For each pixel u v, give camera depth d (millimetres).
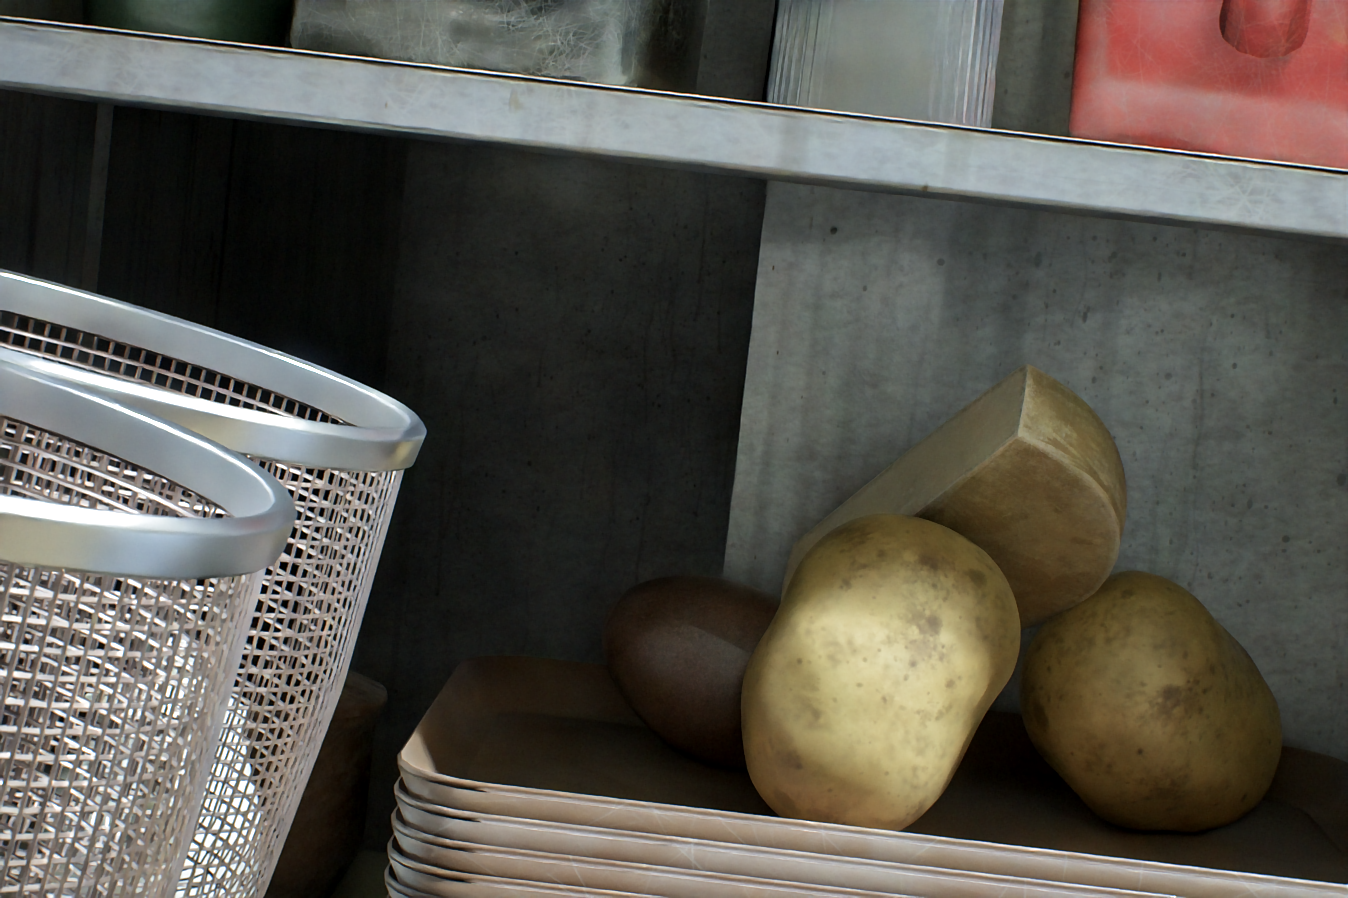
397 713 2148
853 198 1006
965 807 922
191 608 548
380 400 637
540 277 2114
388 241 1830
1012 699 1021
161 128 1117
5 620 385
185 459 489
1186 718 877
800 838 792
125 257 1080
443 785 797
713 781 918
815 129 772
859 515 901
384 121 775
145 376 1140
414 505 2132
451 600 2138
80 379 527
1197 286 1005
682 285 2111
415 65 775
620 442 2123
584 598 2135
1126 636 877
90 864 552
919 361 1011
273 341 1435
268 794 642
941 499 854
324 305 1590
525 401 2123
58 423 505
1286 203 770
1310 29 825
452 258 2114
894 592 825
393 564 2137
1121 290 1006
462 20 834
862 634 823
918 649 824
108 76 776
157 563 398
